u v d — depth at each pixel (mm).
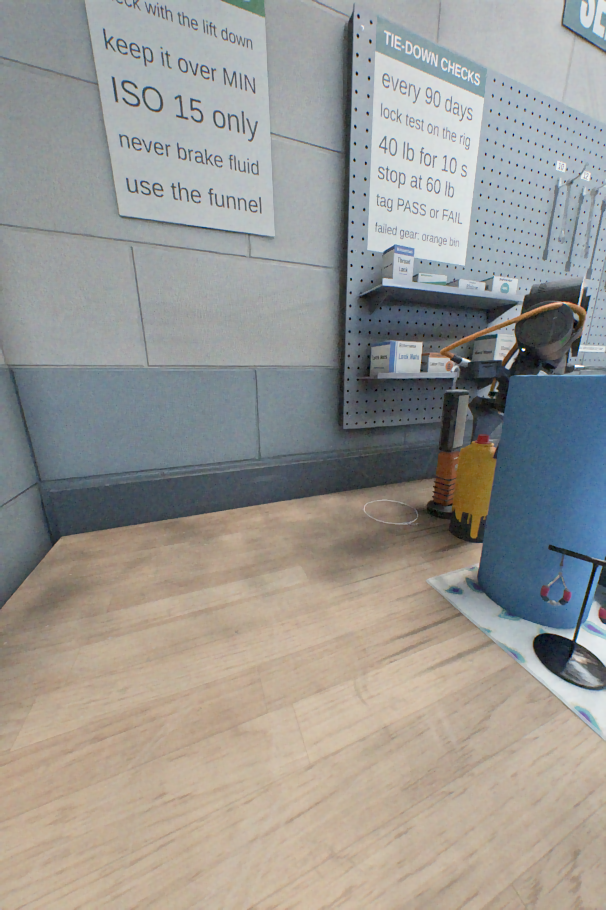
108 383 519
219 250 531
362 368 660
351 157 548
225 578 418
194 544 504
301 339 622
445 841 181
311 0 492
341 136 557
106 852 178
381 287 554
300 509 633
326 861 174
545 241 760
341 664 292
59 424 508
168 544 505
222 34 460
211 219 512
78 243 461
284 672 285
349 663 293
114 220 470
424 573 425
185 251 513
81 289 476
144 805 197
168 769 215
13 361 467
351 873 169
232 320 566
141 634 328
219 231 524
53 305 468
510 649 305
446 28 577
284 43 493
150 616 353
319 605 367
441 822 188
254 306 574
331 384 671
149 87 445
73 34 408
